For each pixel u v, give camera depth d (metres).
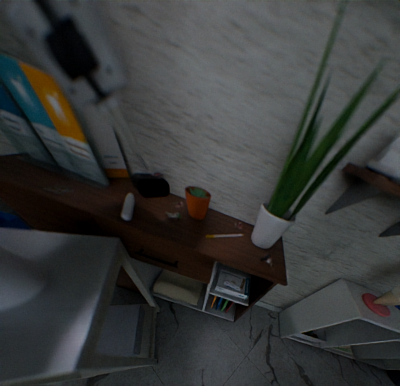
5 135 0.561
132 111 0.415
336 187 0.448
